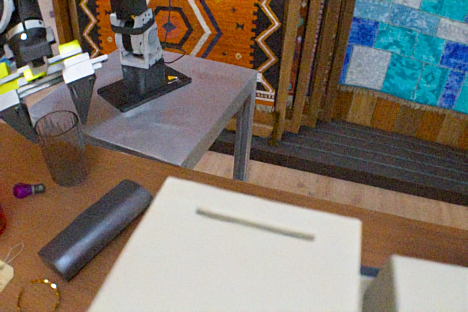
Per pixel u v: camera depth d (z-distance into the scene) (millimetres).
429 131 2000
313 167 1867
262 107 1827
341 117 2127
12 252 405
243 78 925
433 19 1582
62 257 378
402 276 171
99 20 1746
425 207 1727
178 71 919
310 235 181
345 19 1681
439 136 2000
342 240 177
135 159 561
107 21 1738
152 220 181
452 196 1719
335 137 2009
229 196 197
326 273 161
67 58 454
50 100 809
